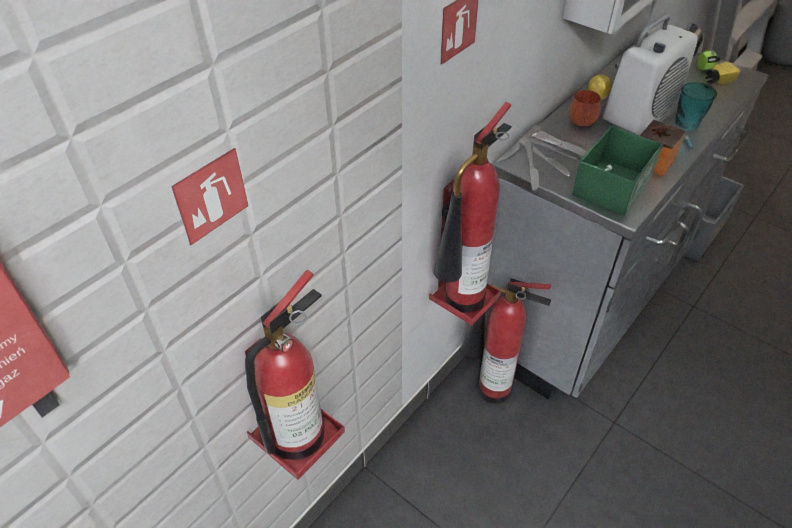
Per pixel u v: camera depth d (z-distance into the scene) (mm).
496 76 1473
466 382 2165
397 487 1922
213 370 1158
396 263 1518
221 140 921
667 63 1614
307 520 1805
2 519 937
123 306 924
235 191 987
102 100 754
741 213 2710
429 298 1752
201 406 1180
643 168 1493
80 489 1034
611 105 1730
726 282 2455
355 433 1801
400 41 1137
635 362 2214
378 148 1238
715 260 2531
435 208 1543
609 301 1677
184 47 805
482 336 1974
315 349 1408
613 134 1612
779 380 2164
